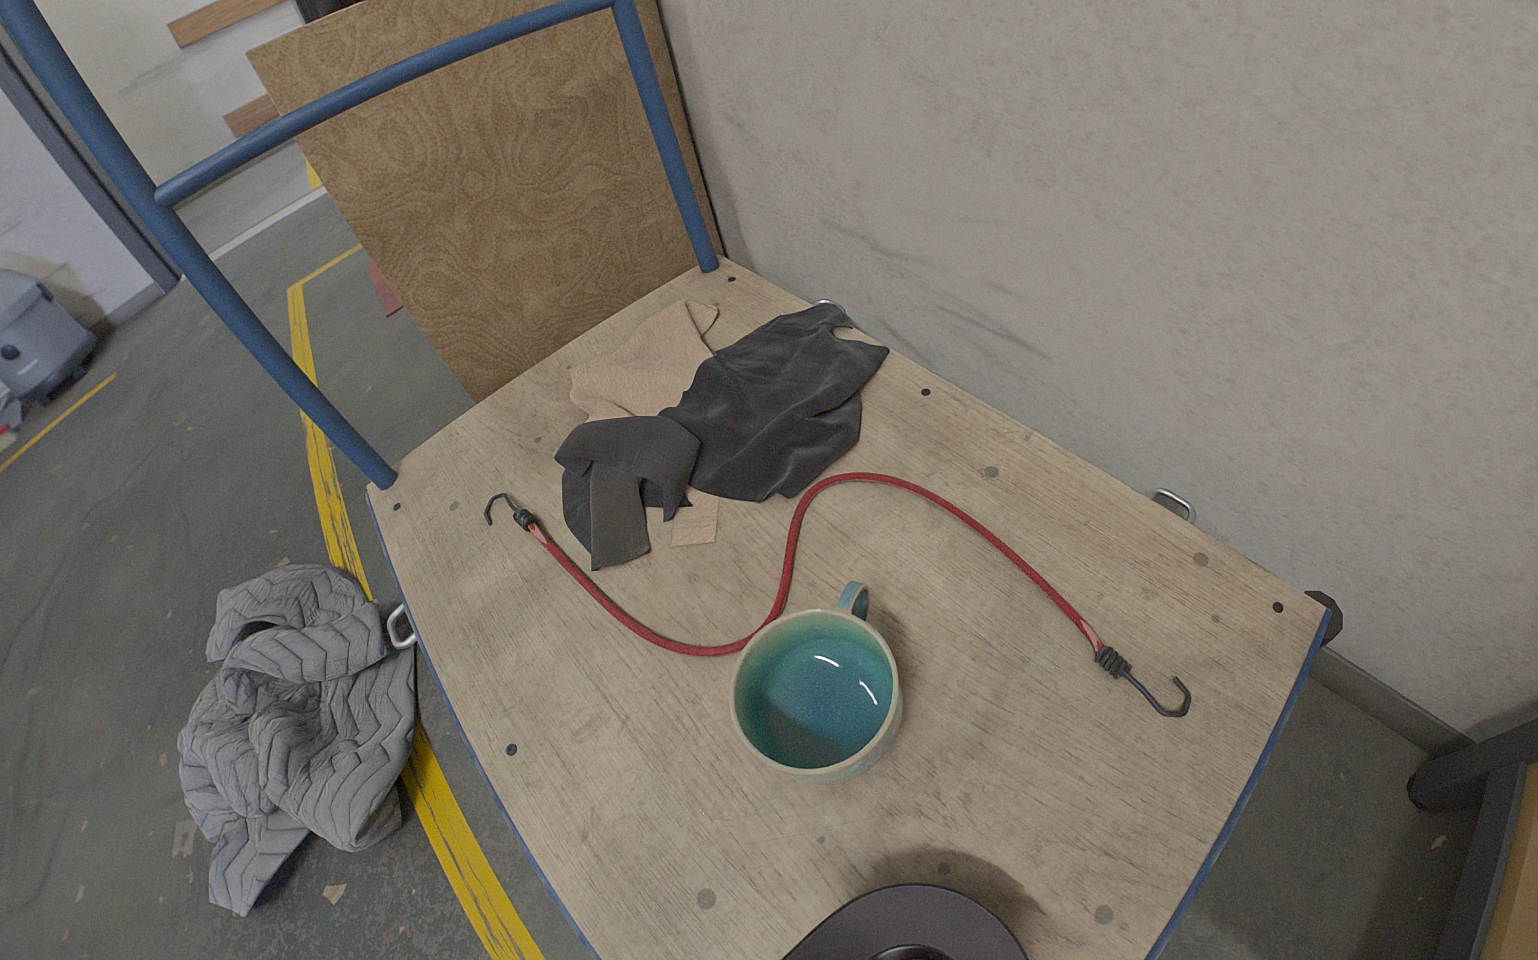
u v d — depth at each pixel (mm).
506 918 430
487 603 439
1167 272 430
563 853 322
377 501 507
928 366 731
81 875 340
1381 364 354
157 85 1775
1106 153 400
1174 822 341
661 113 586
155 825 407
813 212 684
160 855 388
